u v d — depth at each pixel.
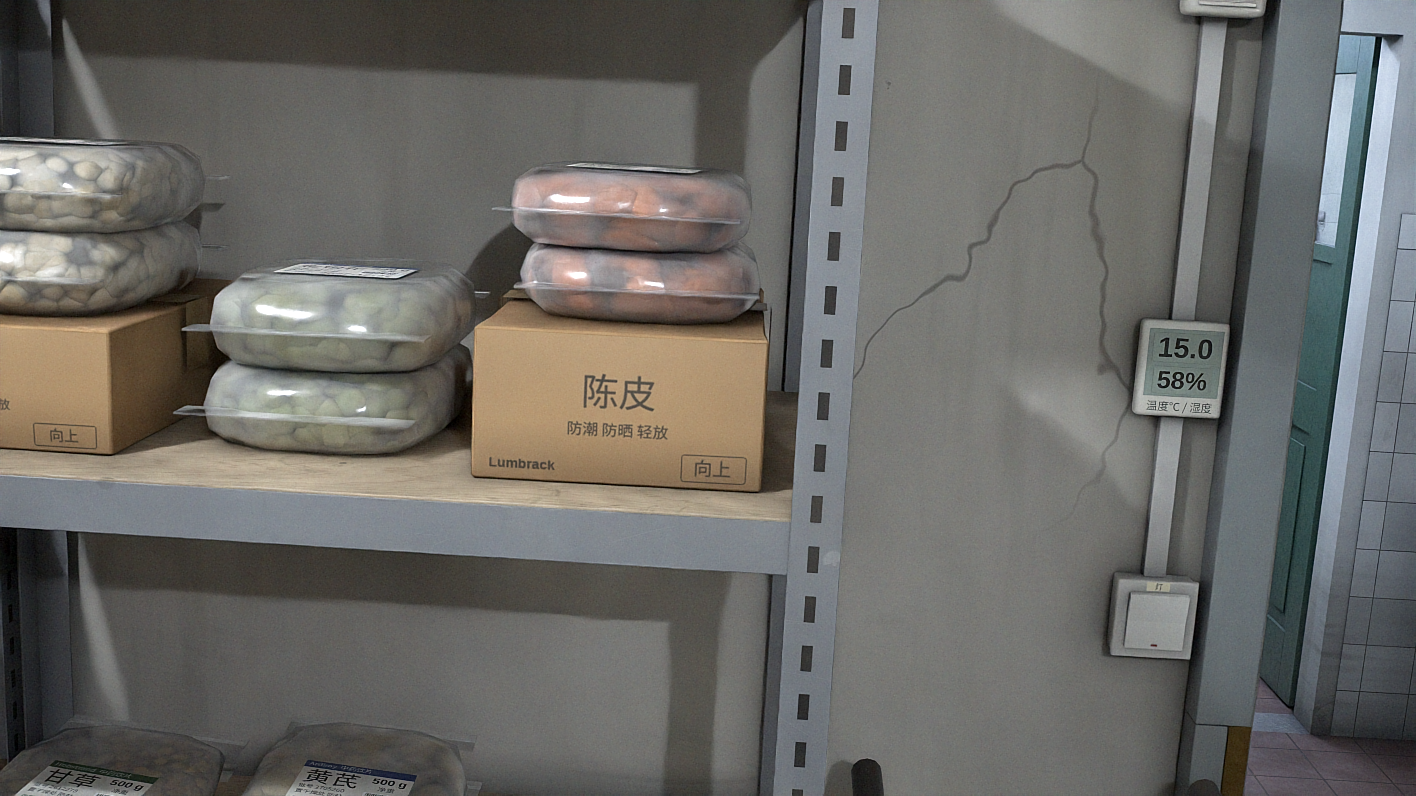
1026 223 1.546
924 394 1.583
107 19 1.542
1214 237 1.541
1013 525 1.607
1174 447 1.570
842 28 1.015
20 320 1.166
